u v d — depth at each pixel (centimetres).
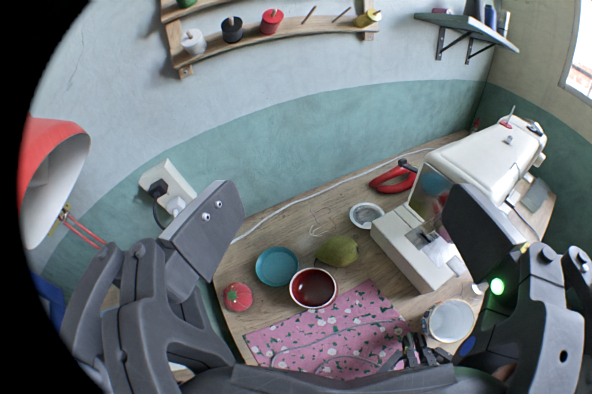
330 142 42.9
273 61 23.2
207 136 25.6
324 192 49.5
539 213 40.7
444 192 17.7
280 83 26.9
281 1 15.3
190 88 18.4
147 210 24.8
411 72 38.7
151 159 20.6
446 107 57.3
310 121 35.9
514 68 42.9
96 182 12.7
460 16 18.3
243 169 34.8
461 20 18.8
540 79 36.0
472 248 5.1
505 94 53.7
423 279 26.4
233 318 26.0
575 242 41.7
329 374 19.6
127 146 15.7
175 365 11.1
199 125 23.4
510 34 33.8
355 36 26.0
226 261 35.1
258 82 24.6
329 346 23.8
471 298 28.2
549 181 51.3
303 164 43.2
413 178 47.0
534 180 51.2
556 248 52.7
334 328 26.4
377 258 36.5
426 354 16.6
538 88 39.0
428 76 42.2
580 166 35.1
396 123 50.2
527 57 34.9
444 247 29.8
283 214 44.7
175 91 17.0
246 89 24.3
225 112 24.9
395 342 24.0
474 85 56.0
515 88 48.0
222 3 11.1
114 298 15.6
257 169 36.8
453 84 49.8
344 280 33.4
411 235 32.0
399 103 45.0
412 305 29.0
